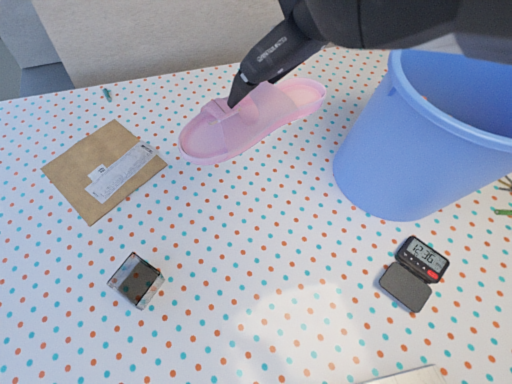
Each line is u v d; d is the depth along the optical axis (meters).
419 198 0.577
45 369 0.555
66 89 2.011
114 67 1.074
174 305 0.606
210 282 0.628
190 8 0.954
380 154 0.566
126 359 0.559
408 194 0.579
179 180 0.764
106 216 0.717
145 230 0.695
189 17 0.979
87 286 0.632
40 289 0.632
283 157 0.791
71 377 0.547
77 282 0.637
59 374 0.550
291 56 0.272
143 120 0.878
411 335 0.565
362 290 0.610
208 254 0.660
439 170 0.497
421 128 0.469
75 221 0.713
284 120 0.429
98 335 0.582
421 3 0.086
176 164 0.791
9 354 0.570
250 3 0.987
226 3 0.968
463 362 0.539
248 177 0.762
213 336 0.575
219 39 1.078
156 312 0.600
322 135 0.826
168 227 0.697
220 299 0.610
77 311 0.606
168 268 0.646
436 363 0.540
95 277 0.641
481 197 0.711
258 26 1.070
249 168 0.776
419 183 0.542
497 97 0.583
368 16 0.100
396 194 0.596
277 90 0.373
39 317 0.603
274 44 0.267
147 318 0.595
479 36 0.083
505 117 0.577
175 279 0.634
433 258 0.622
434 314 0.582
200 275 0.636
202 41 1.068
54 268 0.654
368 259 0.642
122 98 0.930
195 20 0.993
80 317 0.600
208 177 0.766
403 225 0.680
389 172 0.570
